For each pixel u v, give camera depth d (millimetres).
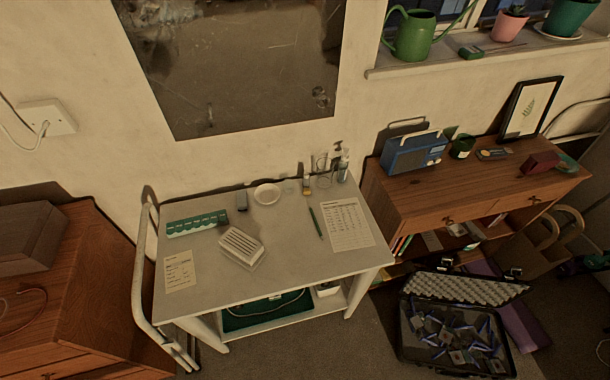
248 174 1047
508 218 1439
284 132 937
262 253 870
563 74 1069
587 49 964
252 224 968
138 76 685
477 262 1624
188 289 825
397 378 1319
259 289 825
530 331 1393
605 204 1529
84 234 842
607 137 1463
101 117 739
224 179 1034
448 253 1511
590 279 1626
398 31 839
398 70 833
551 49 923
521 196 1066
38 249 729
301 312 1284
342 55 780
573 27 923
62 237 817
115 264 999
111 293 939
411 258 1315
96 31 595
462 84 976
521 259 1519
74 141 771
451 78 943
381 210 1103
